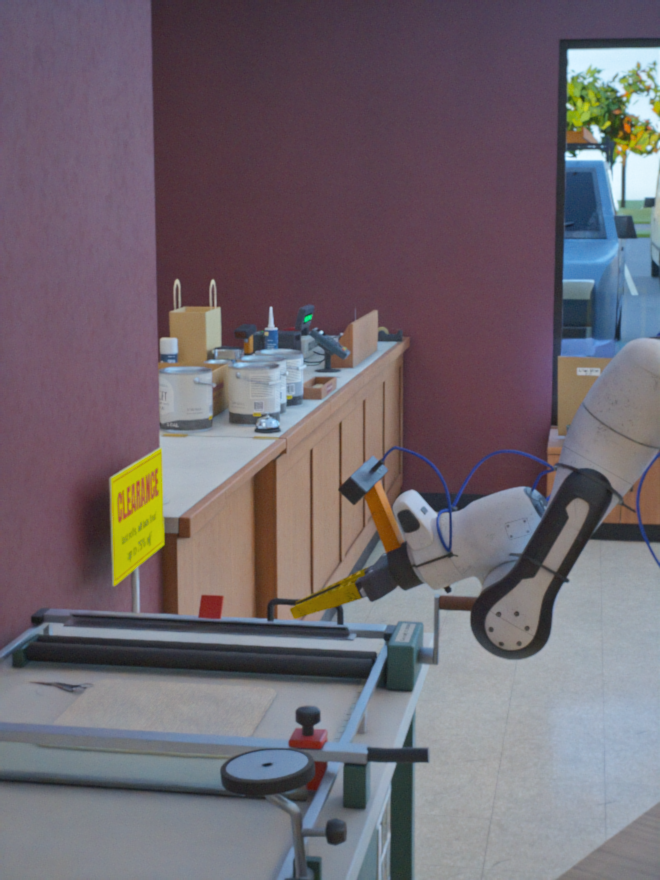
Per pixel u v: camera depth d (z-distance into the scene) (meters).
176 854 1.795
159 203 7.876
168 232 7.892
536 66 7.437
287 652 2.465
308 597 2.021
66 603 2.907
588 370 7.258
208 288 7.903
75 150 2.893
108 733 1.987
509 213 7.574
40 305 2.730
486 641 1.833
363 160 7.657
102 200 3.060
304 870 1.550
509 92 7.480
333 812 1.914
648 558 6.888
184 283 7.921
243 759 1.564
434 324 7.728
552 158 7.495
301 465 5.137
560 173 7.531
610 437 1.801
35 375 2.714
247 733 2.181
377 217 7.691
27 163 2.650
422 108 7.565
